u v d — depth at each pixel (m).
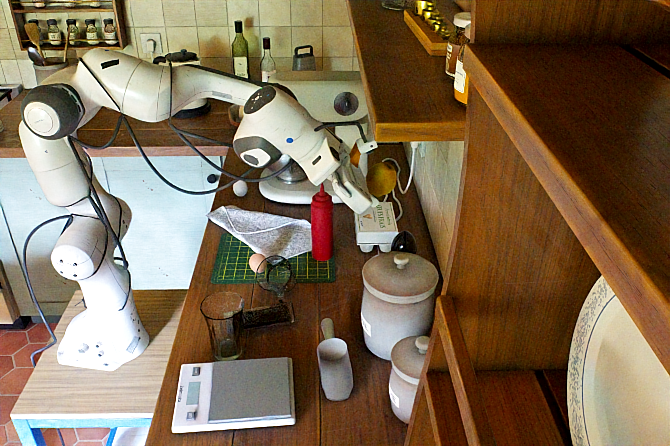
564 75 0.417
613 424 0.550
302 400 1.133
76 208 1.339
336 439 1.058
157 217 2.303
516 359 0.677
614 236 0.245
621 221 0.252
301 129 1.091
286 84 1.627
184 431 1.060
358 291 1.414
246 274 1.464
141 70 1.114
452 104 0.789
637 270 0.226
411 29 1.107
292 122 1.080
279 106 1.066
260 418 1.070
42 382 1.427
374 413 1.108
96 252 1.279
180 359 1.222
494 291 0.624
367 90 0.841
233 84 1.191
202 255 1.535
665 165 0.298
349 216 1.701
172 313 1.645
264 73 2.446
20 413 1.348
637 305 0.226
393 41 1.047
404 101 0.797
